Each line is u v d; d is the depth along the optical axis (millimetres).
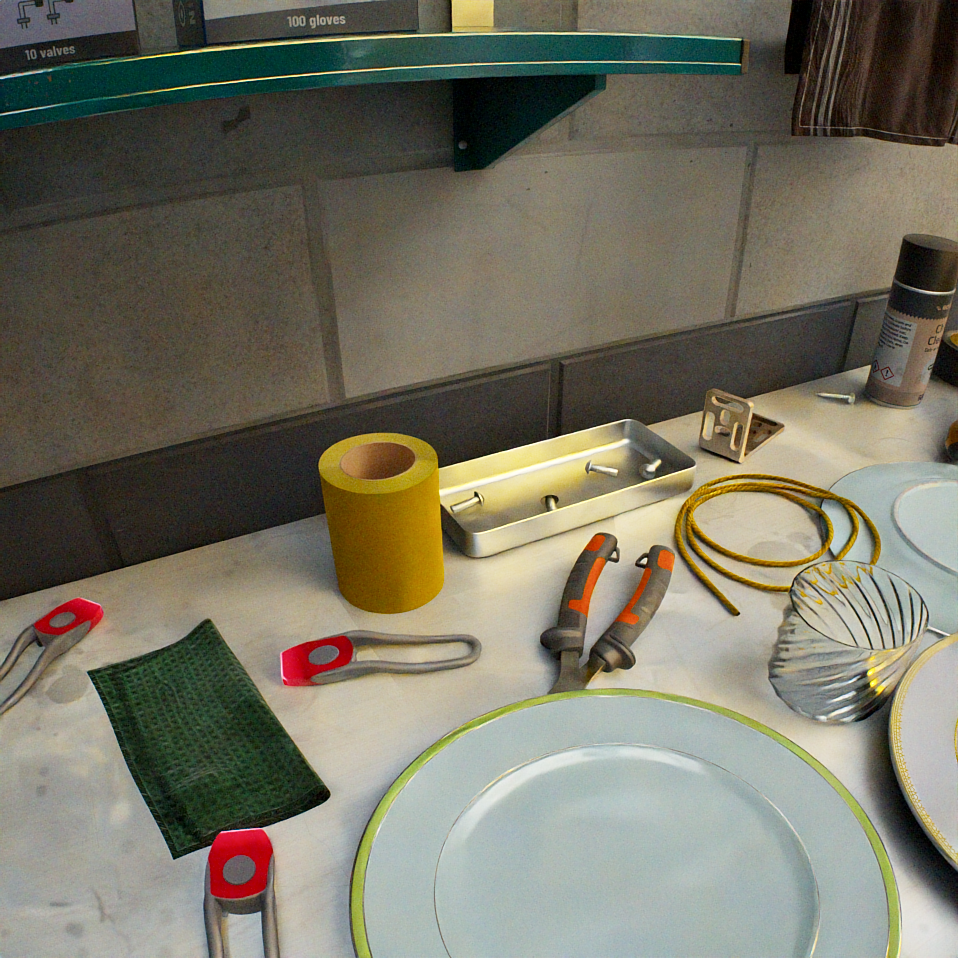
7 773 430
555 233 633
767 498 683
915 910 353
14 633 537
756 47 618
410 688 503
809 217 755
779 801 405
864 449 755
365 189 542
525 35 350
